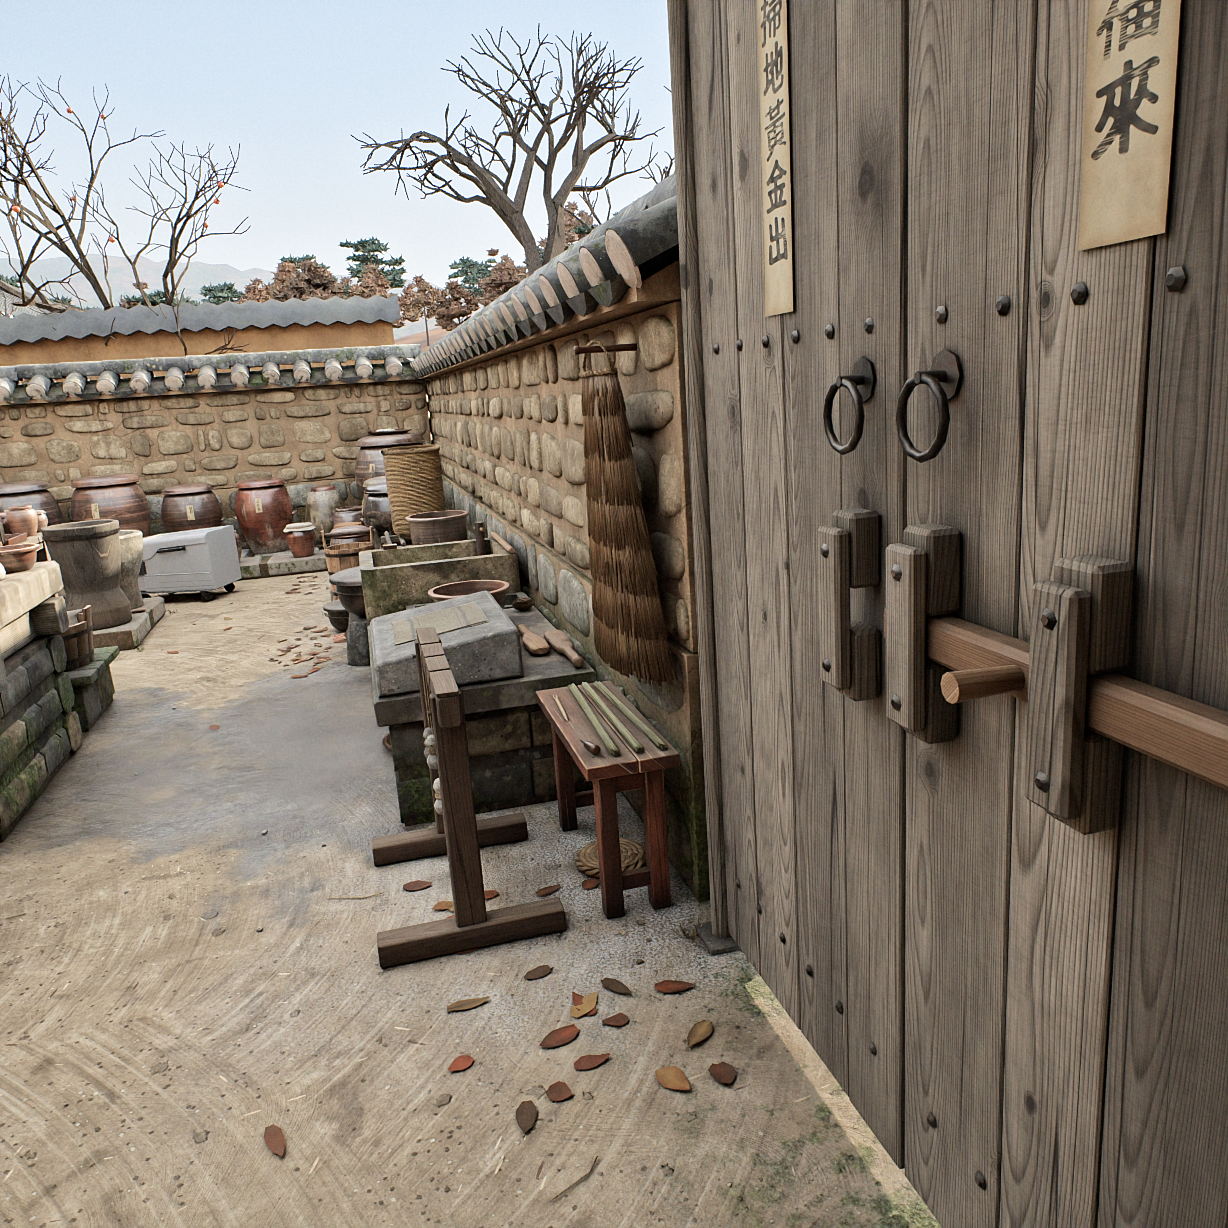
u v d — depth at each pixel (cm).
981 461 106.4
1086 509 91.8
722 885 210.2
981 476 106.7
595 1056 180.0
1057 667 88.2
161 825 296.3
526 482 400.6
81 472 756.4
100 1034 197.2
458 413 612.5
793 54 135.9
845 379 125.8
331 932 229.6
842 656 130.6
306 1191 154.2
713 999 195.2
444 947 215.7
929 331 112.7
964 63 100.9
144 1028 198.2
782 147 141.6
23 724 316.0
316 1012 199.6
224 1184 156.7
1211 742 75.8
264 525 747.3
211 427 774.2
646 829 226.6
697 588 196.2
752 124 151.1
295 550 725.7
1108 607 86.4
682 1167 153.9
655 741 222.9
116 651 426.3
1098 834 95.7
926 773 125.4
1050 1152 109.8
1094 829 91.3
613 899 226.0
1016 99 94.1
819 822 159.5
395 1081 177.8
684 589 217.4
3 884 264.9
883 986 144.2
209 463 777.5
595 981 203.7
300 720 386.9
